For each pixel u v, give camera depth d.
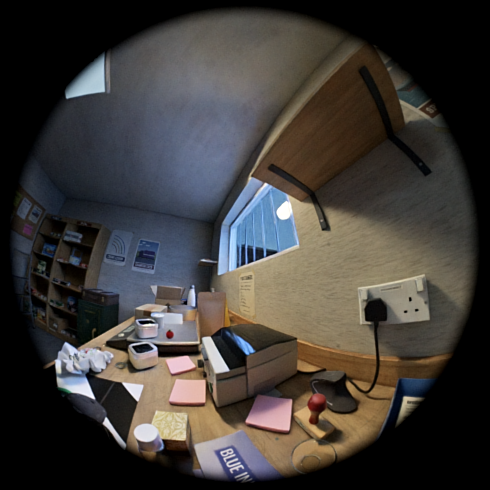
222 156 1.043
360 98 0.078
